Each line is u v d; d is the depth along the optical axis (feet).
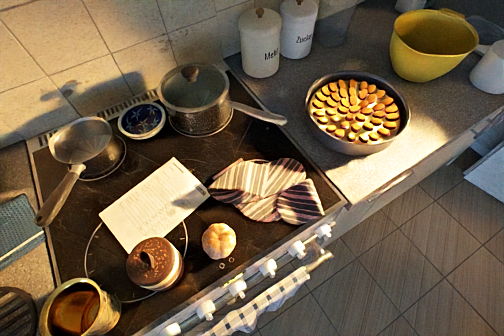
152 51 2.453
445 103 2.528
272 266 1.987
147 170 2.208
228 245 1.715
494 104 2.509
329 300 4.356
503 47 2.435
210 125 2.316
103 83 2.425
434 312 4.236
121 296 1.721
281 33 2.760
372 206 3.813
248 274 2.014
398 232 4.908
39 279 1.791
